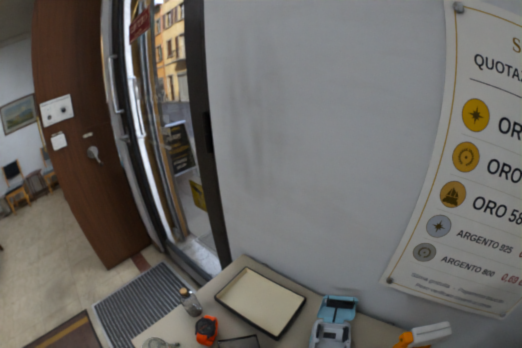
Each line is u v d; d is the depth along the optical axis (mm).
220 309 430
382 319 383
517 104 104
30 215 1855
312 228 419
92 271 1282
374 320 368
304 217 421
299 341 351
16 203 1963
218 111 457
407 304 324
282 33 288
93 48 852
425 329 162
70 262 1308
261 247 565
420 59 185
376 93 245
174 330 366
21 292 791
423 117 215
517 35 63
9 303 613
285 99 341
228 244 732
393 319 361
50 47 606
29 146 2140
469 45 123
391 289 342
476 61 126
